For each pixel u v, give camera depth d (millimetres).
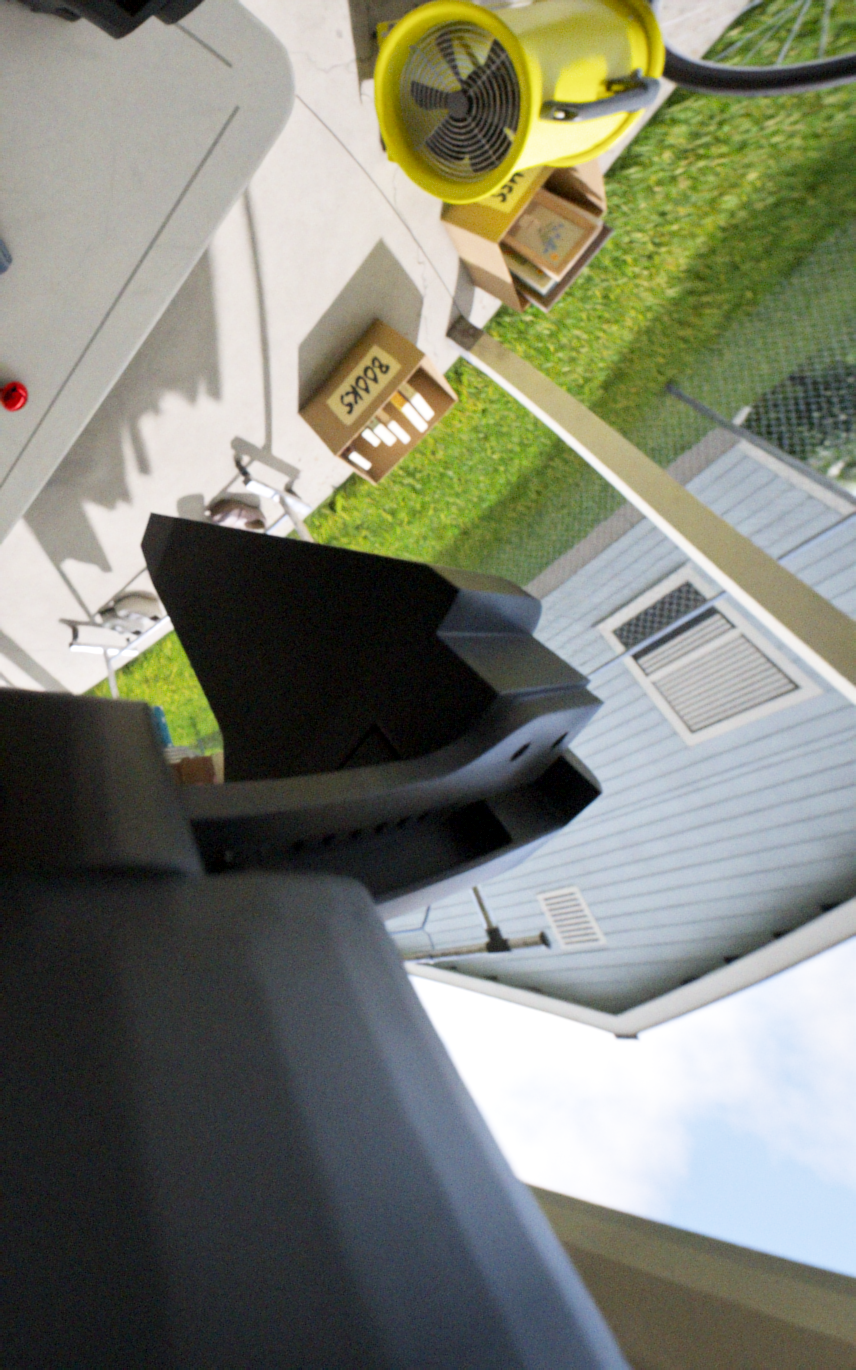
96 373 282
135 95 166
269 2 504
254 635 68
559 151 375
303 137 700
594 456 614
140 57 153
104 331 261
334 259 907
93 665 2452
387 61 494
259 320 1035
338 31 522
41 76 160
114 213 210
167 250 226
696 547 383
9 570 1694
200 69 155
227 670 73
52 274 233
